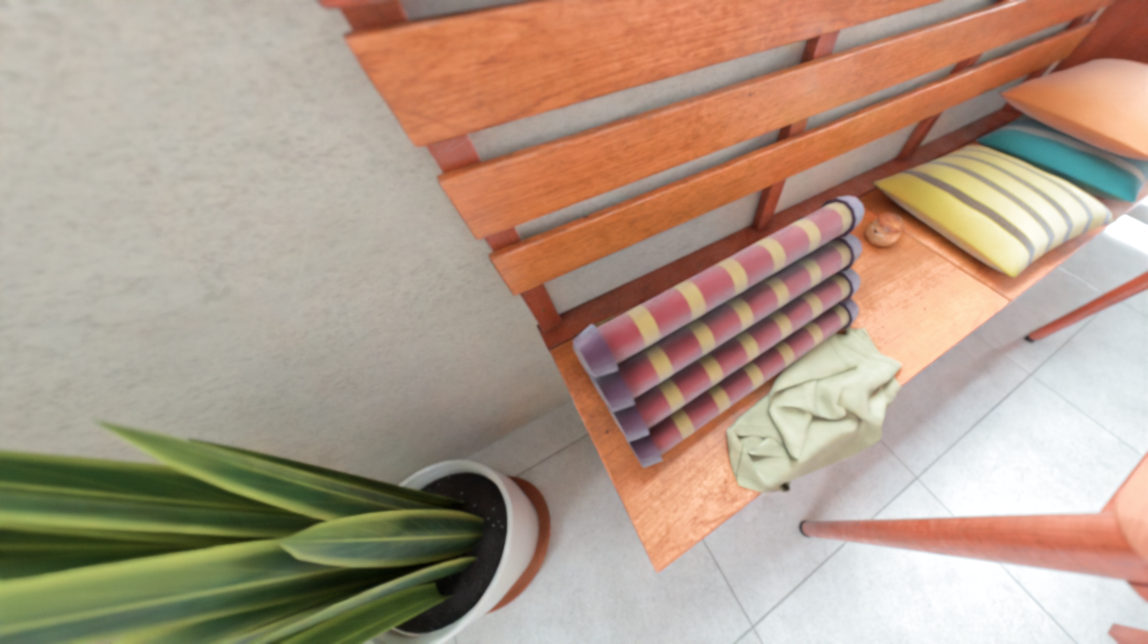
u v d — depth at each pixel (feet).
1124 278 4.081
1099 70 2.624
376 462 2.365
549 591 2.494
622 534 2.688
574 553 2.623
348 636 1.328
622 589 2.492
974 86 2.648
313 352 1.491
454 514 1.781
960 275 2.332
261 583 0.940
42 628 0.594
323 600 1.242
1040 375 3.389
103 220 0.891
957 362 3.489
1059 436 3.050
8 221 0.813
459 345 1.946
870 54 1.755
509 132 1.256
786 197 2.673
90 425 1.234
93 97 0.752
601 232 1.671
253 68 0.839
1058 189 2.324
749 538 2.657
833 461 1.917
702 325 1.471
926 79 2.491
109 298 1.009
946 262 2.403
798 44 1.655
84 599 0.631
